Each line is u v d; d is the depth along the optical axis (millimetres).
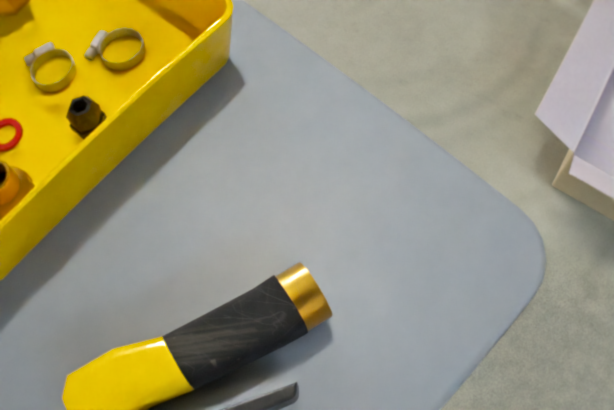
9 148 427
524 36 1404
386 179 424
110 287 393
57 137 433
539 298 1156
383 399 366
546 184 1252
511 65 1370
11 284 393
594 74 1196
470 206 416
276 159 430
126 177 424
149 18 475
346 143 435
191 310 388
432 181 423
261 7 1433
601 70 1206
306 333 367
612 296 1156
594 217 1223
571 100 1160
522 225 410
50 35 470
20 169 405
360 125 440
